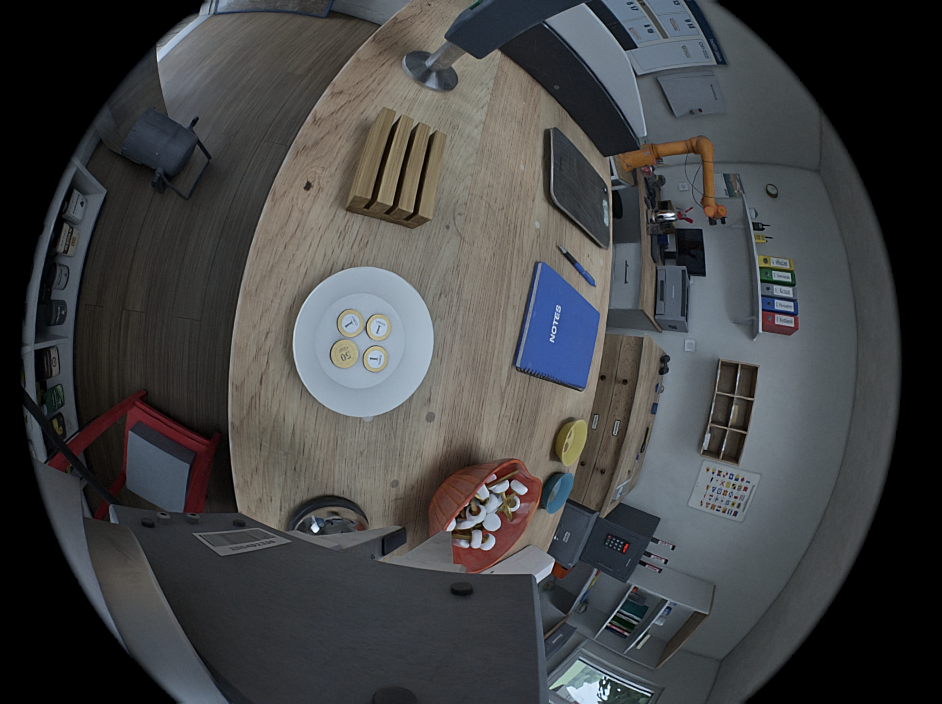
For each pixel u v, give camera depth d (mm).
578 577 1815
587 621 1422
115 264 349
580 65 238
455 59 172
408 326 240
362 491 239
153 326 541
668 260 1622
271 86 555
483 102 254
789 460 726
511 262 320
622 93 272
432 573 66
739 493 998
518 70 280
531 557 427
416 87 197
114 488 269
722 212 964
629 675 741
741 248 1108
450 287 271
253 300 161
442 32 185
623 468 1260
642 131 348
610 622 1274
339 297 200
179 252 567
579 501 1400
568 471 509
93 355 315
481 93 249
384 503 256
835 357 463
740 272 1141
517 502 321
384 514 257
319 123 155
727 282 1237
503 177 293
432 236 249
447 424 293
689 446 1400
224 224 668
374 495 248
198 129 426
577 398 476
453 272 270
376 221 212
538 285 340
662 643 915
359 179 165
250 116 567
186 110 323
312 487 207
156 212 440
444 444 295
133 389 488
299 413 196
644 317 1447
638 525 1275
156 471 429
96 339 324
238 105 501
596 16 119
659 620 953
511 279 324
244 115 546
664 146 960
